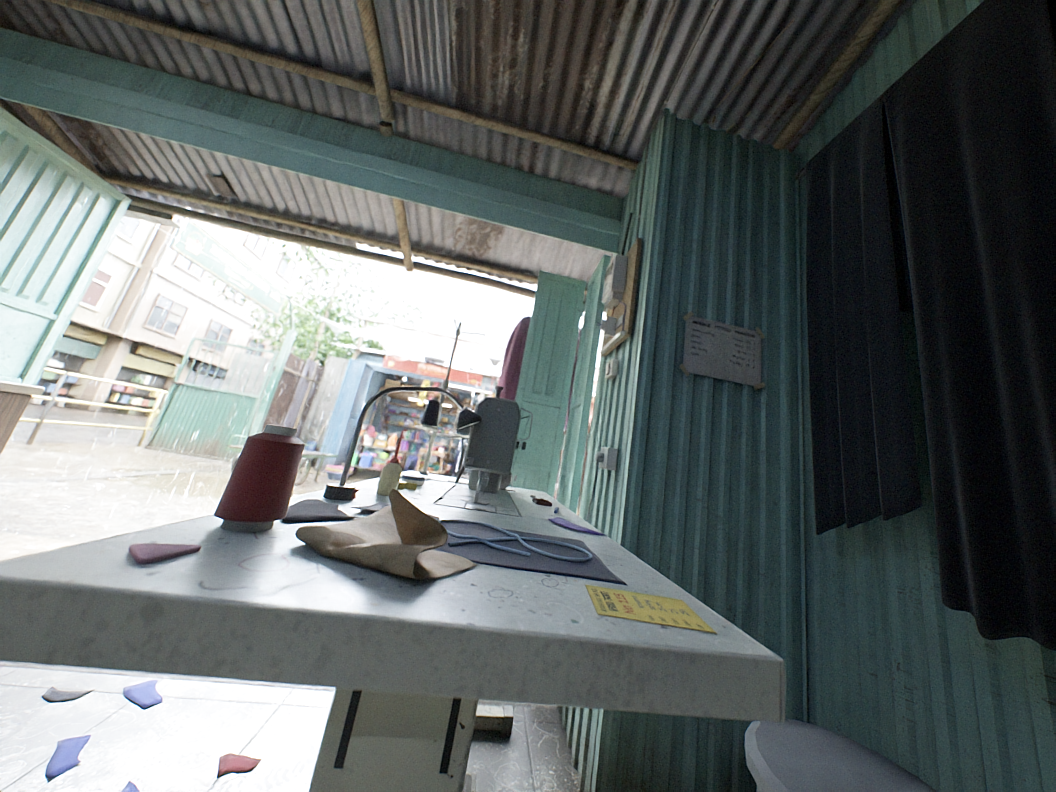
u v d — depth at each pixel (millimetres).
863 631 895
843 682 919
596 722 940
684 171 1342
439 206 1620
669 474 1081
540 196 1723
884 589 876
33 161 1613
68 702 968
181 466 4872
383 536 387
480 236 2182
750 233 1331
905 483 776
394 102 1627
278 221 2186
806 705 996
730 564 1053
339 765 300
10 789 743
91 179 1826
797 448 1177
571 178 1831
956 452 684
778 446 1166
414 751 311
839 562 989
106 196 1919
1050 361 586
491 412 778
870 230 948
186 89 1533
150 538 295
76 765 812
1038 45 694
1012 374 637
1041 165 658
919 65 920
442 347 6796
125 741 887
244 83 1630
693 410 1142
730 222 1336
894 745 798
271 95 1651
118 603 208
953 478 694
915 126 883
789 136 1485
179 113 1495
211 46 1500
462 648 232
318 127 1601
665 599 355
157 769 833
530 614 272
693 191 1341
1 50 1435
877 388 855
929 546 799
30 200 1628
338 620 224
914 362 904
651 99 1533
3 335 1630
